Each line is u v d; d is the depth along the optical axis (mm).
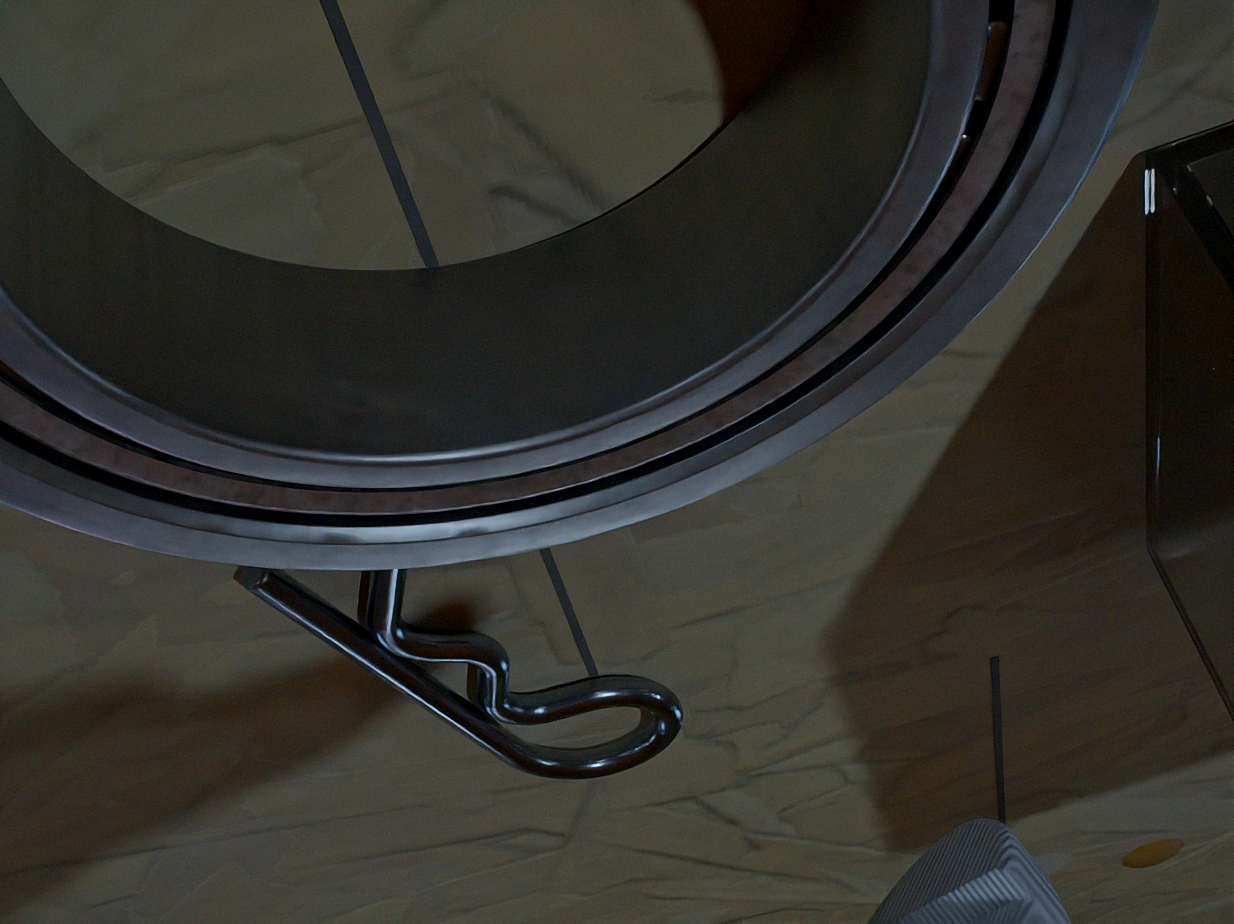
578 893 271
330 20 130
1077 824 294
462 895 262
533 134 143
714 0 136
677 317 140
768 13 139
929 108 118
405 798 233
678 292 141
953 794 272
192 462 136
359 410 138
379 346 144
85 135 134
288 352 139
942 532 208
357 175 143
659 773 244
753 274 137
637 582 202
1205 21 150
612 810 250
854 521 202
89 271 127
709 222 143
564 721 225
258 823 230
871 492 198
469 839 247
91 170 136
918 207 125
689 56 140
